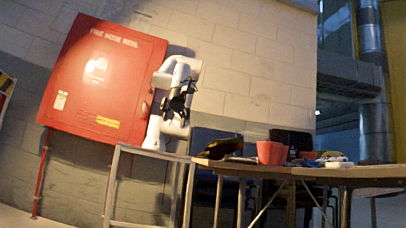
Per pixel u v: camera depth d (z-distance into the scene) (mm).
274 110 2388
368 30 7137
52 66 1468
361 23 7360
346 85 5341
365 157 5517
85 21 1577
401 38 7430
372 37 7000
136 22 2028
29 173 1051
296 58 2799
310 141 2231
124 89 1564
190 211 1170
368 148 5562
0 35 1257
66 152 1290
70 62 1404
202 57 2244
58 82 1302
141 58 1728
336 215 1632
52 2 1636
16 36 1348
